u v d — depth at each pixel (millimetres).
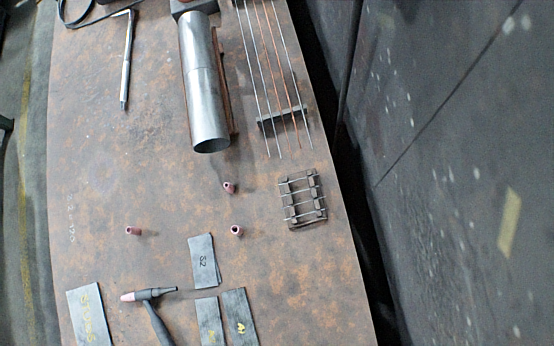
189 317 626
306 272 623
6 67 1973
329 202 648
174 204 682
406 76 371
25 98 1867
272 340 600
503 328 253
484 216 265
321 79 1076
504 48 185
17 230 1653
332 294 608
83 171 727
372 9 421
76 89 786
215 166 691
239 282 632
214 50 706
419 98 350
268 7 769
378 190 663
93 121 755
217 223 663
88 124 755
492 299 269
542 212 183
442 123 310
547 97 157
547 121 162
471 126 256
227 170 686
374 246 838
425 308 492
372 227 812
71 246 688
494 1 180
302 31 1231
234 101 720
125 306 644
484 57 211
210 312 618
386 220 643
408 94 380
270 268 632
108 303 649
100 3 816
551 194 171
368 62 507
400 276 617
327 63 886
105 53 800
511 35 174
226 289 631
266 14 737
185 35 663
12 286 1578
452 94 275
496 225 247
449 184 326
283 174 671
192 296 635
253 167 681
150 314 615
